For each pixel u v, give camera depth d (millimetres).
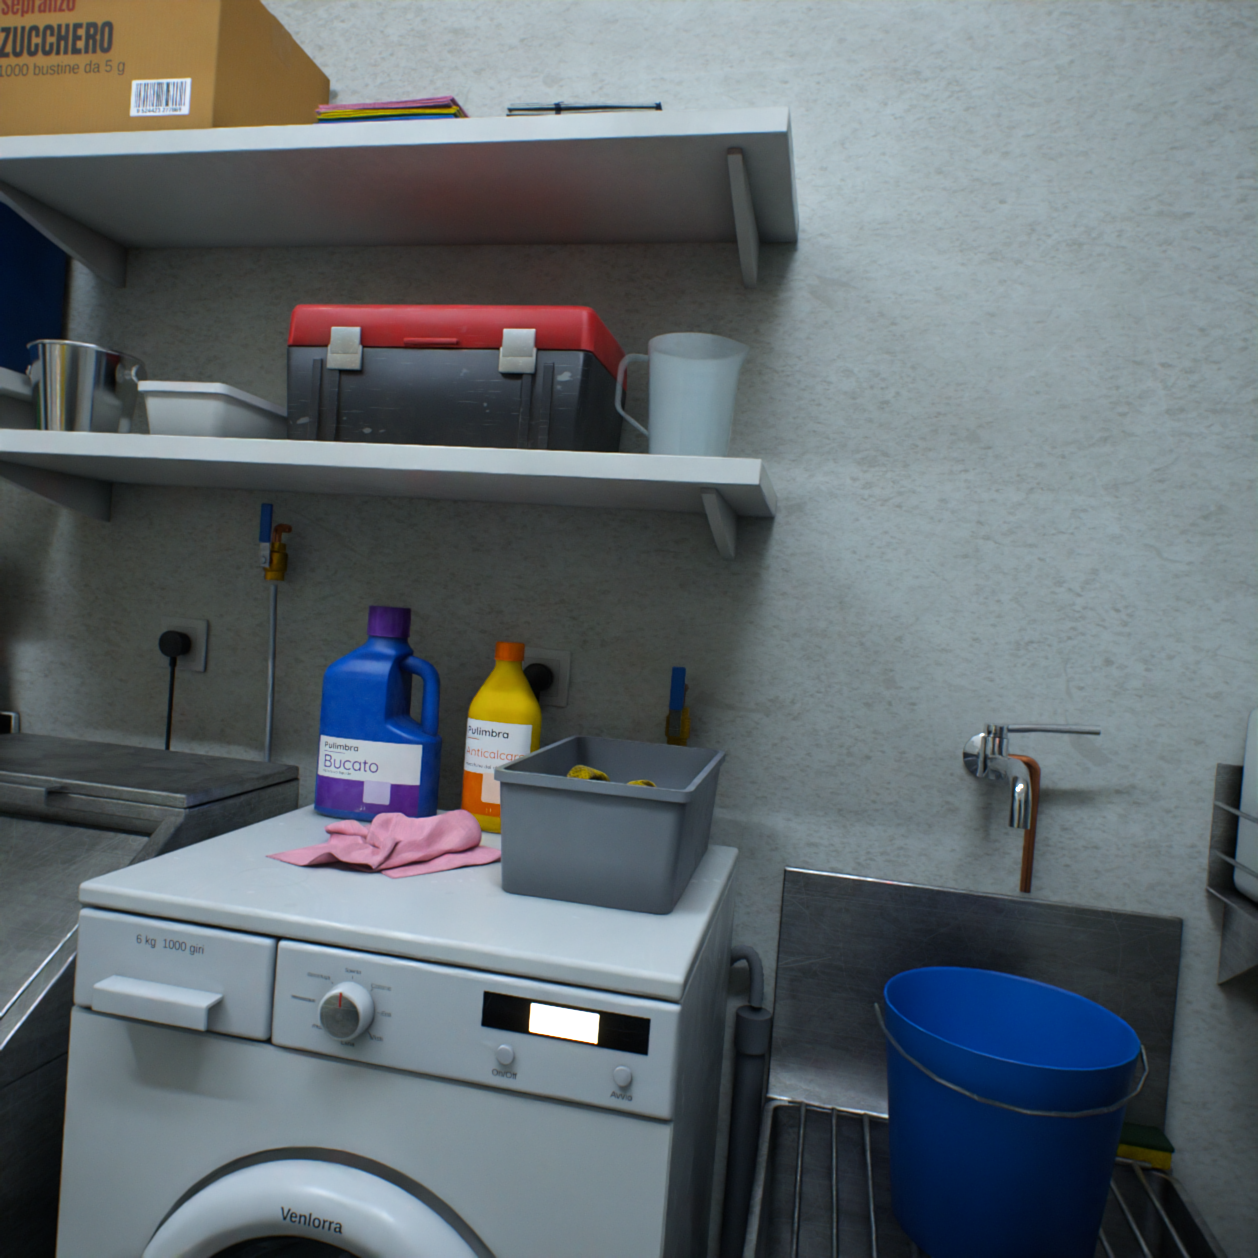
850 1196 1238
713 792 1211
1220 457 1204
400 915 903
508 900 974
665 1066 802
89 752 1400
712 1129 1210
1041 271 1249
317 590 1475
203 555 1518
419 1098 854
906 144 1285
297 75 1365
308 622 1479
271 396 1491
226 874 989
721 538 1216
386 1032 856
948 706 1276
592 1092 815
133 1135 918
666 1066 801
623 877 967
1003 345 1259
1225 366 1202
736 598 1336
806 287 1314
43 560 1583
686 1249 1004
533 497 1300
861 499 1299
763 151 1067
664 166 1121
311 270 1475
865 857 1299
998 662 1262
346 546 1464
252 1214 838
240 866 1021
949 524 1274
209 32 1193
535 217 1297
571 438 1118
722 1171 1343
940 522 1277
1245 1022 1200
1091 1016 1053
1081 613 1240
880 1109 1262
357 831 1134
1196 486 1210
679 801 945
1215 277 1205
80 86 1230
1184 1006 1215
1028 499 1253
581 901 979
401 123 1119
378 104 1157
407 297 1441
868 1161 1122
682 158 1098
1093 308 1235
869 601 1297
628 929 913
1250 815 1108
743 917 1335
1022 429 1254
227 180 1253
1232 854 1197
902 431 1287
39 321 1511
